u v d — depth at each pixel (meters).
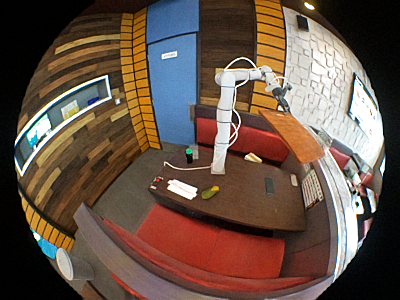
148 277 0.182
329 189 0.389
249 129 1.280
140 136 2.131
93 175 1.253
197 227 0.847
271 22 0.441
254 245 0.678
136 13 0.595
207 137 1.578
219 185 0.866
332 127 0.971
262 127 1.222
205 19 0.689
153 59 1.234
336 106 0.752
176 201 0.763
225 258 0.623
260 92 1.081
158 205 1.003
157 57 1.201
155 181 0.863
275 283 0.199
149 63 1.292
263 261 0.544
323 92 0.798
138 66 1.349
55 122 0.615
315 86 0.838
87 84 0.789
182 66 1.215
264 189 0.812
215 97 1.357
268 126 1.181
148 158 2.210
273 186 0.825
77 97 0.884
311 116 1.134
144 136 2.246
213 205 0.735
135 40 1.018
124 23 0.635
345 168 1.038
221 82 0.510
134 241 0.407
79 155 0.978
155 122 1.994
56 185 0.580
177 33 0.898
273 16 0.359
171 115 1.777
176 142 2.109
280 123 0.399
